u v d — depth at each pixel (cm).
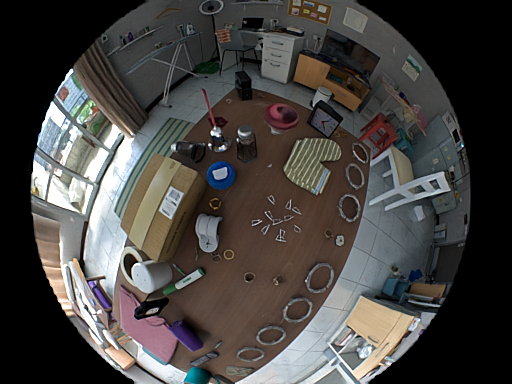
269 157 32.8
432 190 35.3
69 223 57.1
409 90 46.2
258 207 29.7
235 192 30.5
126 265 23.9
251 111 36.9
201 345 17.1
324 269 25.9
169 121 128.0
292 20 63.4
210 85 145.8
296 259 26.8
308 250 27.2
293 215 29.2
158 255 20.4
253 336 21.4
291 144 33.8
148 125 129.8
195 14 51.8
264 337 21.3
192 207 27.7
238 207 29.7
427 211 97.8
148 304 16.8
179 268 25.7
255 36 105.7
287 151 33.2
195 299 24.1
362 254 91.9
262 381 47.0
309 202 29.9
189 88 146.5
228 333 21.6
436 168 55.1
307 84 135.8
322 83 121.9
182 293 24.4
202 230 25.2
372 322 41.9
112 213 101.0
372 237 95.4
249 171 31.8
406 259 83.5
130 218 21.9
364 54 55.0
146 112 133.9
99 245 89.8
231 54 140.4
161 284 20.5
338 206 29.1
